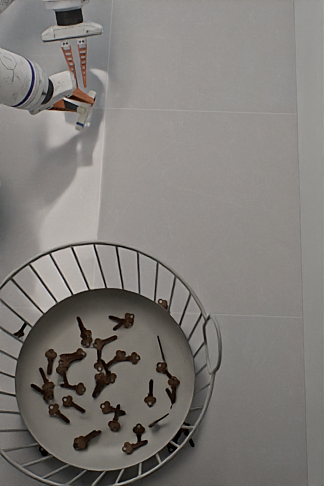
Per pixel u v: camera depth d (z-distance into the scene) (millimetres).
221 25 1630
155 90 1577
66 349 1389
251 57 1603
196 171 1515
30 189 1502
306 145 1438
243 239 1467
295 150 1530
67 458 1298
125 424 1344
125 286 1435
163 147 1533
